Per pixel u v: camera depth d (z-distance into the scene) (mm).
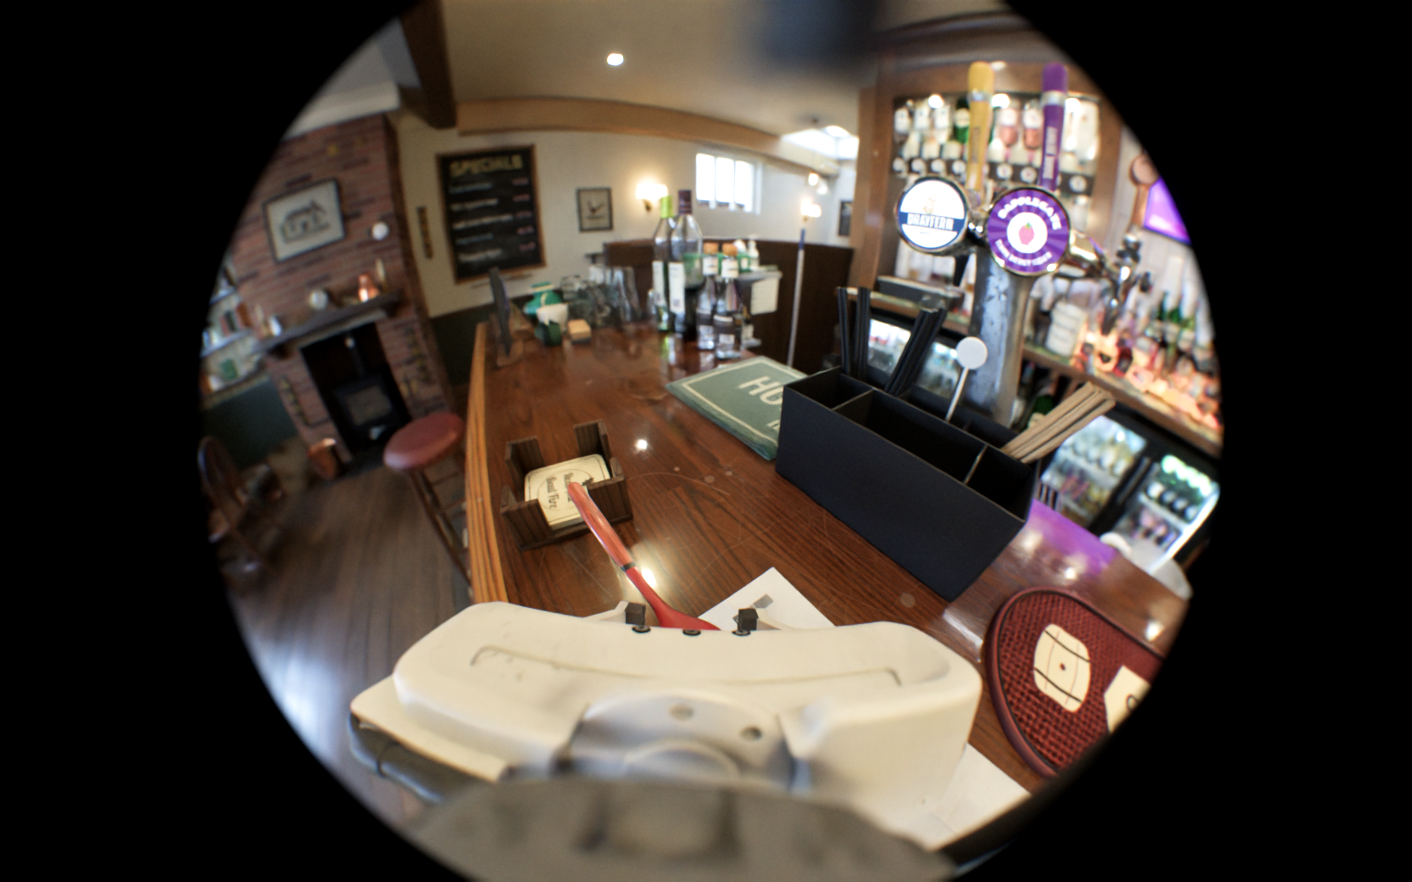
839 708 57
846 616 219
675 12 1005
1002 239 207
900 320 1598
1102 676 114
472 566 248
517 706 59
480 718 52
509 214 2292
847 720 54
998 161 1011
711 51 1428
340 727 494
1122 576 181
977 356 245
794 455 333
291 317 1206
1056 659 141
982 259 262
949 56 834
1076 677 123
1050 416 204
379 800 361
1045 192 157
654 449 407
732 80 1853
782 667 93
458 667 67
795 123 2723
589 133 2303
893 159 1433
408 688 52
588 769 57
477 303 2491
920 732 53
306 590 893
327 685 595
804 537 289
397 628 920
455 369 2607
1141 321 748
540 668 82
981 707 138
